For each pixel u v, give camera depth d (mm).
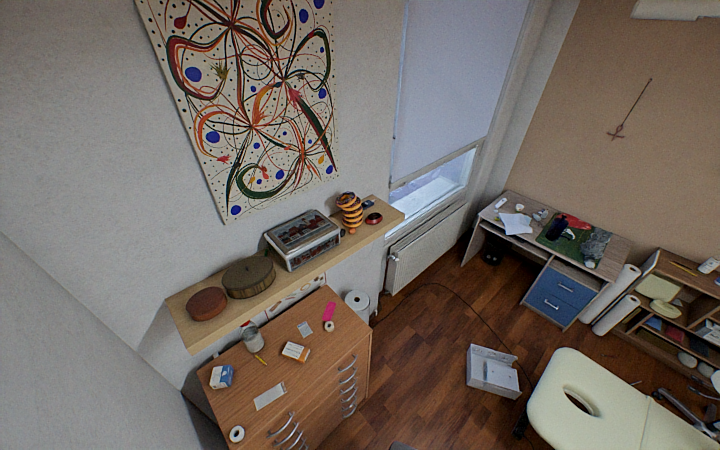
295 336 1376
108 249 821
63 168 672
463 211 2838
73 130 652
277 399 1159
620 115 2061
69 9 565
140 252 888
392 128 1451
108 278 860
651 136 1989
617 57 1945
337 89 1101
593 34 1983
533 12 1969
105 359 788
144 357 1088
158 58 678
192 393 1381
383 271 2530
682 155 1918
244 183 996
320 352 1317
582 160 2353
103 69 638
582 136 2283
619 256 2179
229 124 863
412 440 1848
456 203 2815
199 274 1077
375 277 2197
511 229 2400
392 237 2220
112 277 866
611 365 2264
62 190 689
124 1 610
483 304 2693
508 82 2269
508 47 1944
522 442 1853
